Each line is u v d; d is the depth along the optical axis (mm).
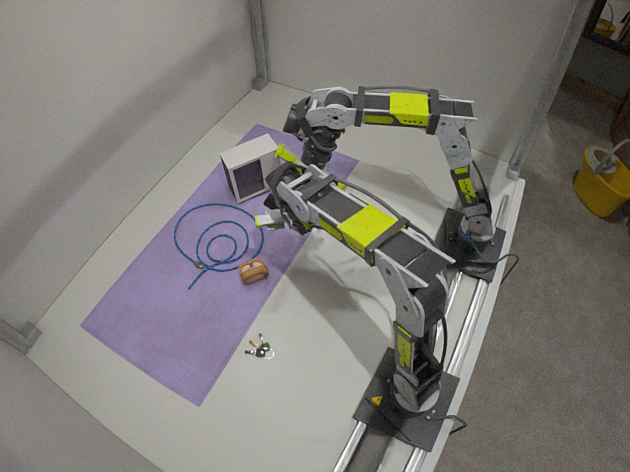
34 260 915
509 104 1162
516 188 1256
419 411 764
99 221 1096
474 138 1326
